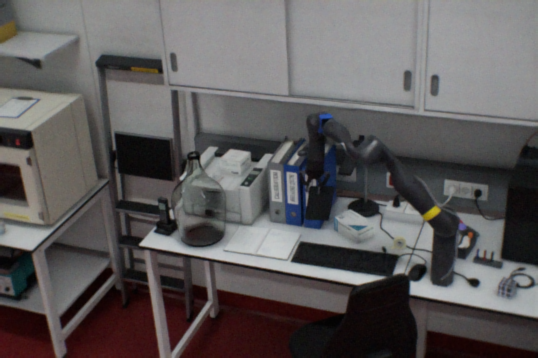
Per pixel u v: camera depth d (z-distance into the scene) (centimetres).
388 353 313.3
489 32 305.1
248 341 440.7
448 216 311.5
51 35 420.1
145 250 371.7
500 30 303.2
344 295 434.1
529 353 406.9
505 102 315.7
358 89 338.9
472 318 410.1
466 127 362.2
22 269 444.7
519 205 324.7
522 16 297.8
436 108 327.7
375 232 364.9
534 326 398.6
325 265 342.9
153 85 415.4
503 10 299.3
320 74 342.2
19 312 475.8
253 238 365.1
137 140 425.0
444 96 324.0
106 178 458.2
